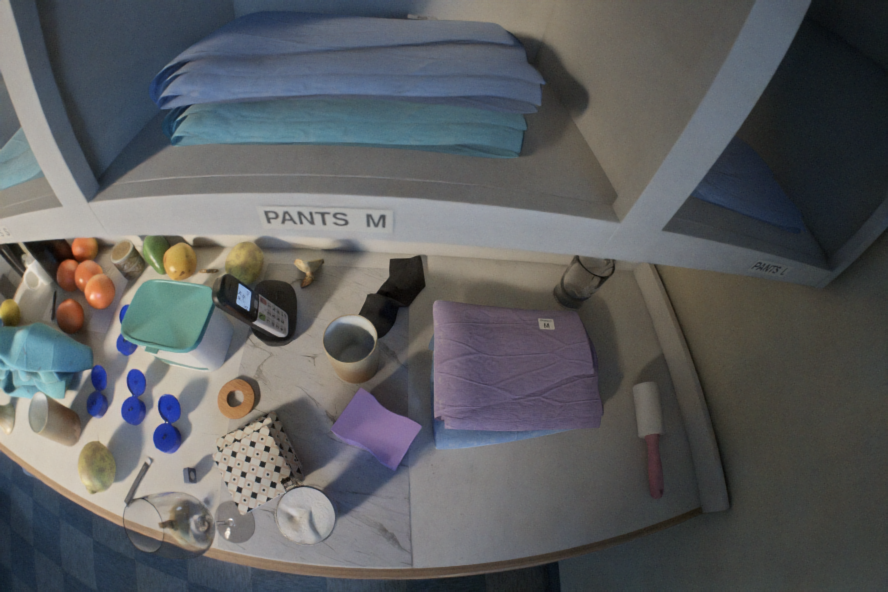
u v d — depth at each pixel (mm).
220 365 490
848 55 173
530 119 276
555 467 503
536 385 523
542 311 623
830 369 303
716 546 429
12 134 152
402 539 405
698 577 436
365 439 425
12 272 439
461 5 319
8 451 211
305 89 168
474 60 195
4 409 237
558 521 451
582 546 430
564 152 251
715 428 521
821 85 249
